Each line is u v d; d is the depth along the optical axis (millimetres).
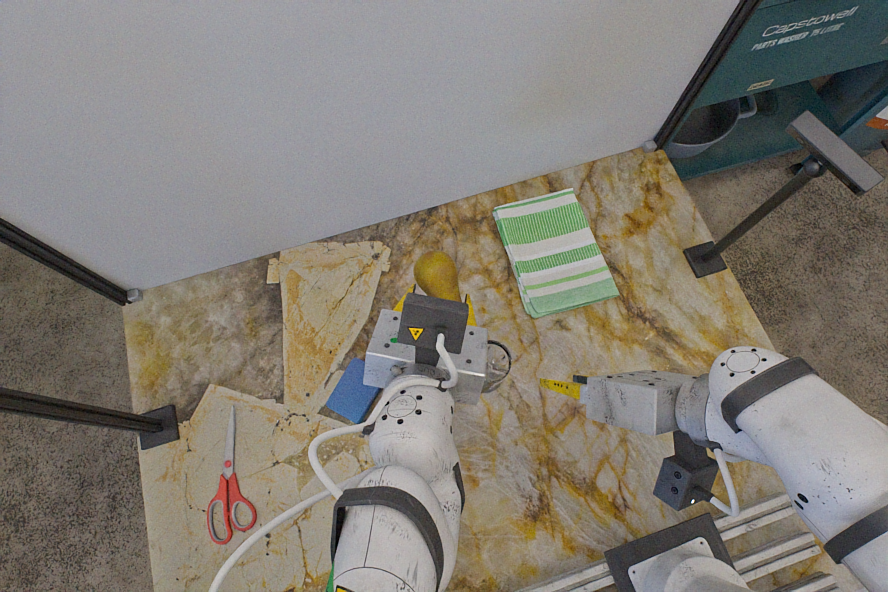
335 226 960
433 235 989
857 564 364
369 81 656
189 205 769
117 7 474
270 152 719
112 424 731
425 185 929
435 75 684
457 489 497
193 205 772
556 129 897
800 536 781
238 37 541
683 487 531
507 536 808
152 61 535
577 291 936
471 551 801
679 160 1620
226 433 863
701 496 533
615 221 999
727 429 492
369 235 990
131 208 734
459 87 720
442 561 391
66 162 621
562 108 845
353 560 357
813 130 645
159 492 831
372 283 955
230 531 802
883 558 346
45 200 667
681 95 922
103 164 642
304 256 975
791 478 390
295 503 825
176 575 790
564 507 823
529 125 860
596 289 934
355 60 618
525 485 834
